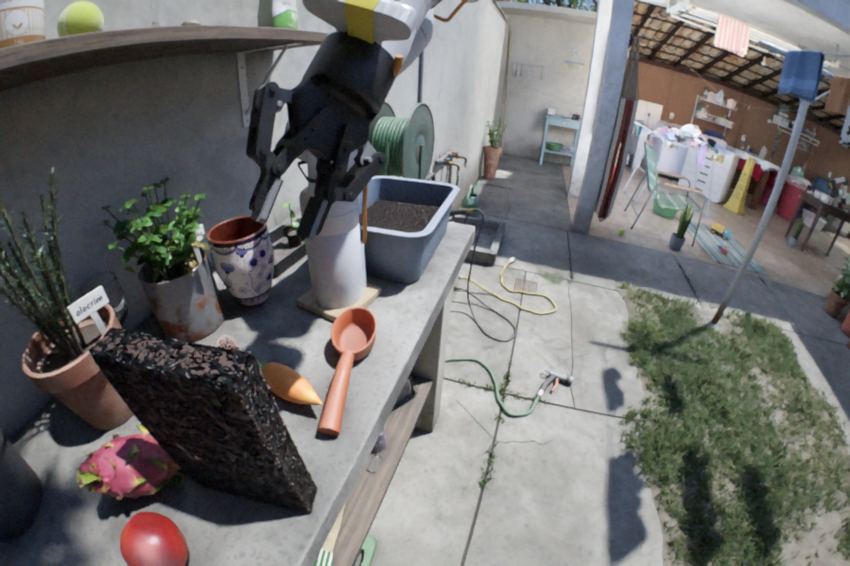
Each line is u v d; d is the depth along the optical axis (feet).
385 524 3.243
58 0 0.749
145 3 1.193
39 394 1.102
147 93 1.454
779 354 5.309
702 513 3.044
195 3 1.490
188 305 1.559
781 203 14.979
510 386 5.007
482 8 8.450
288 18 1.837
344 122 0.895
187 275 1.505
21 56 0.501
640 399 4.738
